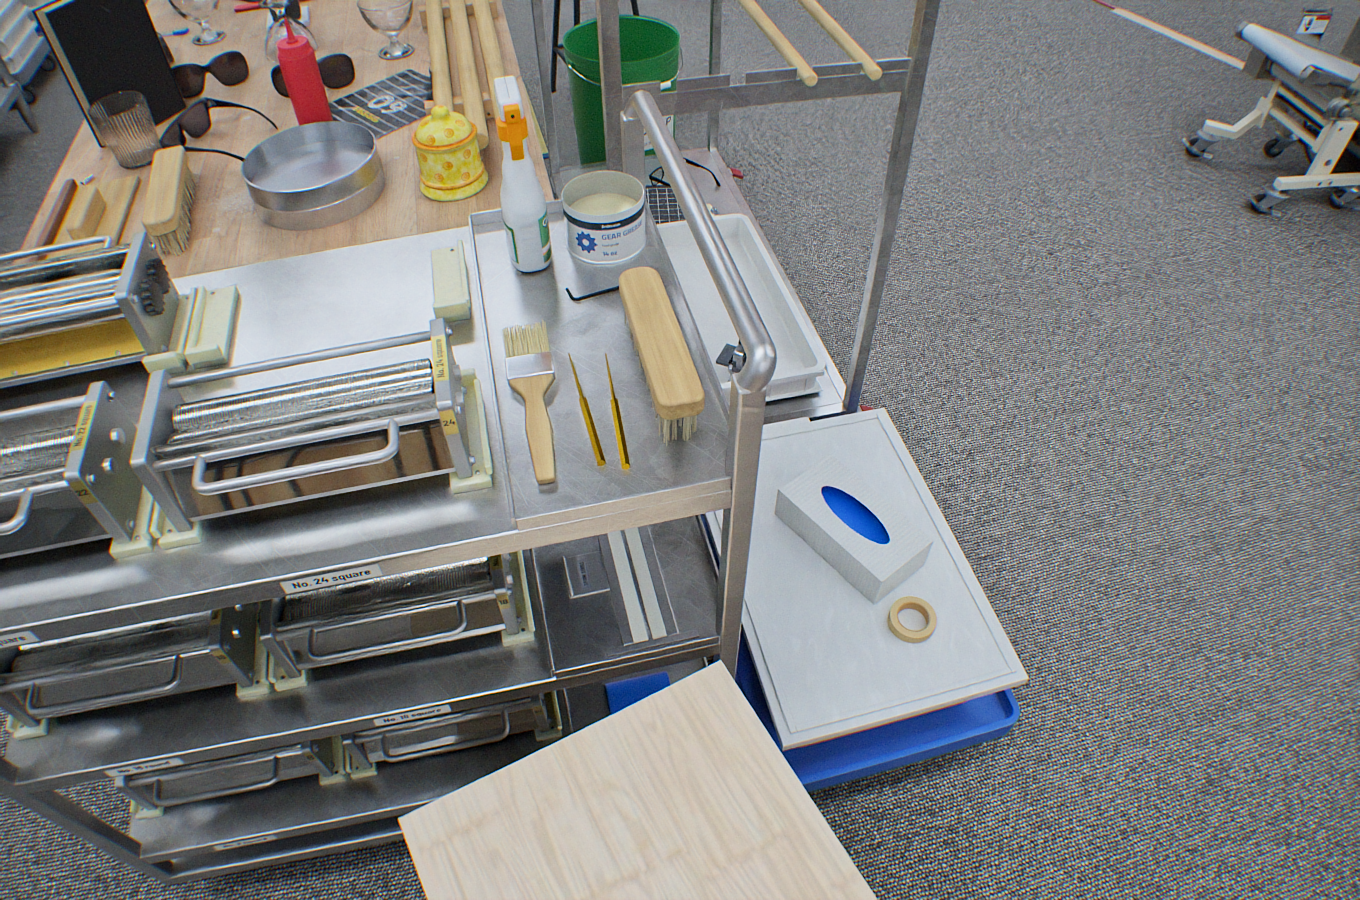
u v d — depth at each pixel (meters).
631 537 1.133
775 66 3.213
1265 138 2.947
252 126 1.349
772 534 1.469
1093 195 2.649
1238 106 3.110
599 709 1.292
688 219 0.829
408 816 0.899
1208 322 2.245
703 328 1.919
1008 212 2.572
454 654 1.023
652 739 0.961
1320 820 1.372
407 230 1.142
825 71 1.197
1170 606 1.664
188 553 0.757
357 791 1.203
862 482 1.452
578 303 0.983
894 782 1.445
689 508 0.812
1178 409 2.026
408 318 0.968
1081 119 2.986
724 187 2.317
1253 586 1.691
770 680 1.292
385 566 0.765
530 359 0.902
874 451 1.590
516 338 0.925
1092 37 3.488
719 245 0.786
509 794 0.918
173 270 1.094
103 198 1.202
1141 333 2.210
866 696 1.273
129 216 1.184
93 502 0.701
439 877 0.858
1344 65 2.485
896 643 1.331
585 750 0.952
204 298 0.974
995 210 2.578
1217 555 1.744
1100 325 2.229
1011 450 1.939
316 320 0.968
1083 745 1.479
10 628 0.702
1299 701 1.520
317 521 0.782
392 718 0.981
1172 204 2.629
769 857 0.874
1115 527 1.795
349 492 0.804
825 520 1.401
